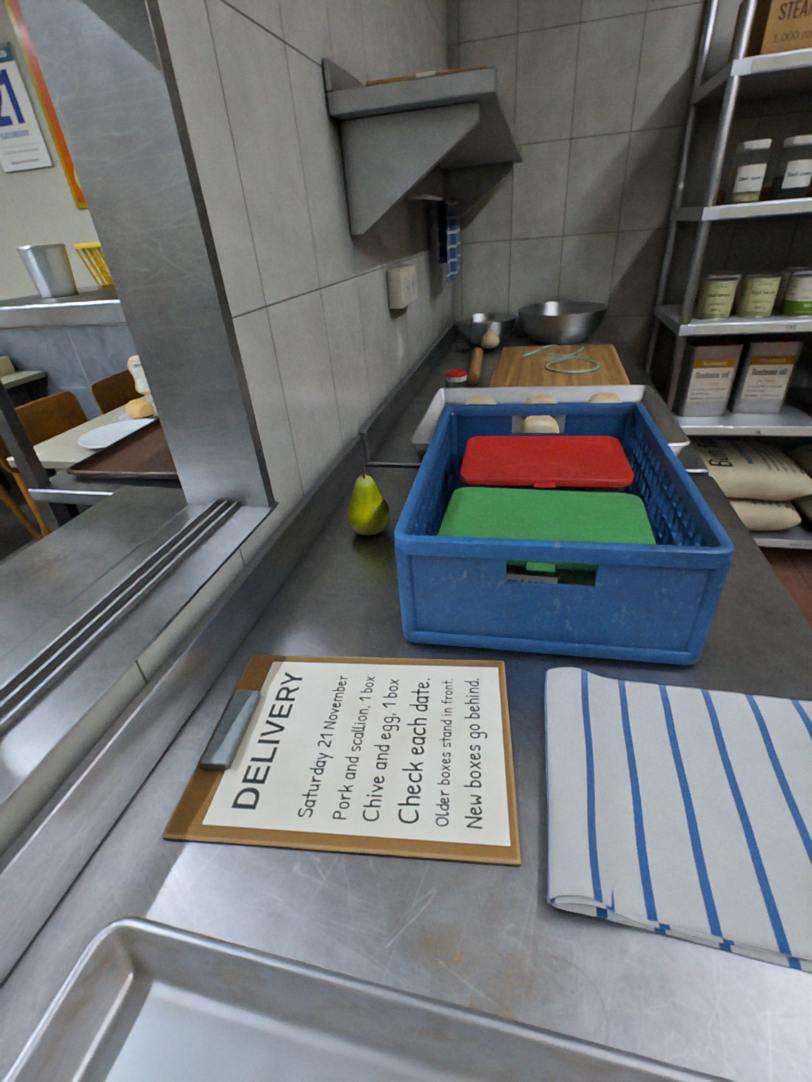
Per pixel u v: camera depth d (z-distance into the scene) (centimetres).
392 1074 28.4
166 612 52.7
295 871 40.0
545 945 34.8
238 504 72.2
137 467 99.6
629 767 44.7
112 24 46.0
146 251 56.2
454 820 42.0
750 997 31.7
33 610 54.7
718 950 33.8
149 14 45.1
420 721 50.7
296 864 40.4
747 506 194.9
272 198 67.4
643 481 77.5
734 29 158.4
